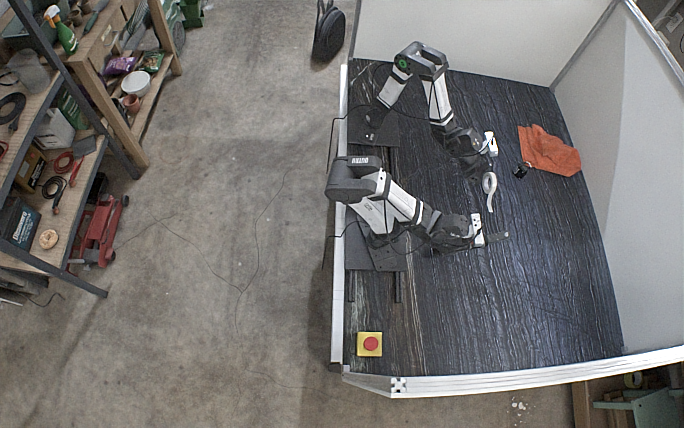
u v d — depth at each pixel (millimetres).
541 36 1324
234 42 2601
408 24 1349
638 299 998
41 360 1466
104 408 1416
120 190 1956
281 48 2599
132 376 1508
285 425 1489
